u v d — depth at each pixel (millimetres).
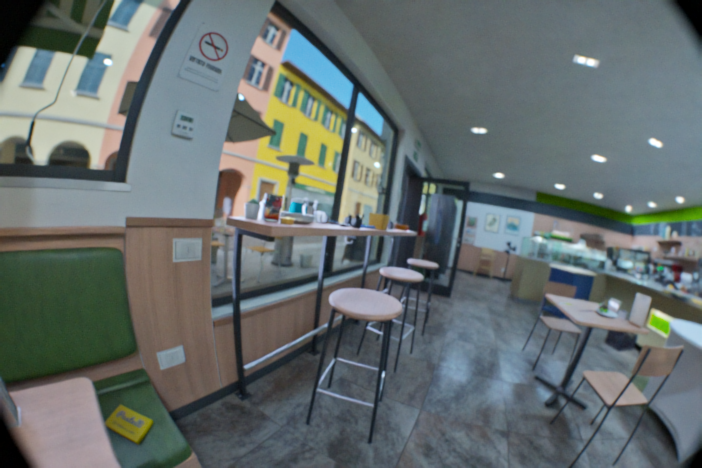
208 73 658
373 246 3250
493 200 5964
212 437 700
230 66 734
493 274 6048
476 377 1514
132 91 1173
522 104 1929
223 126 817
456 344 2080
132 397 394
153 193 618
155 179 614
